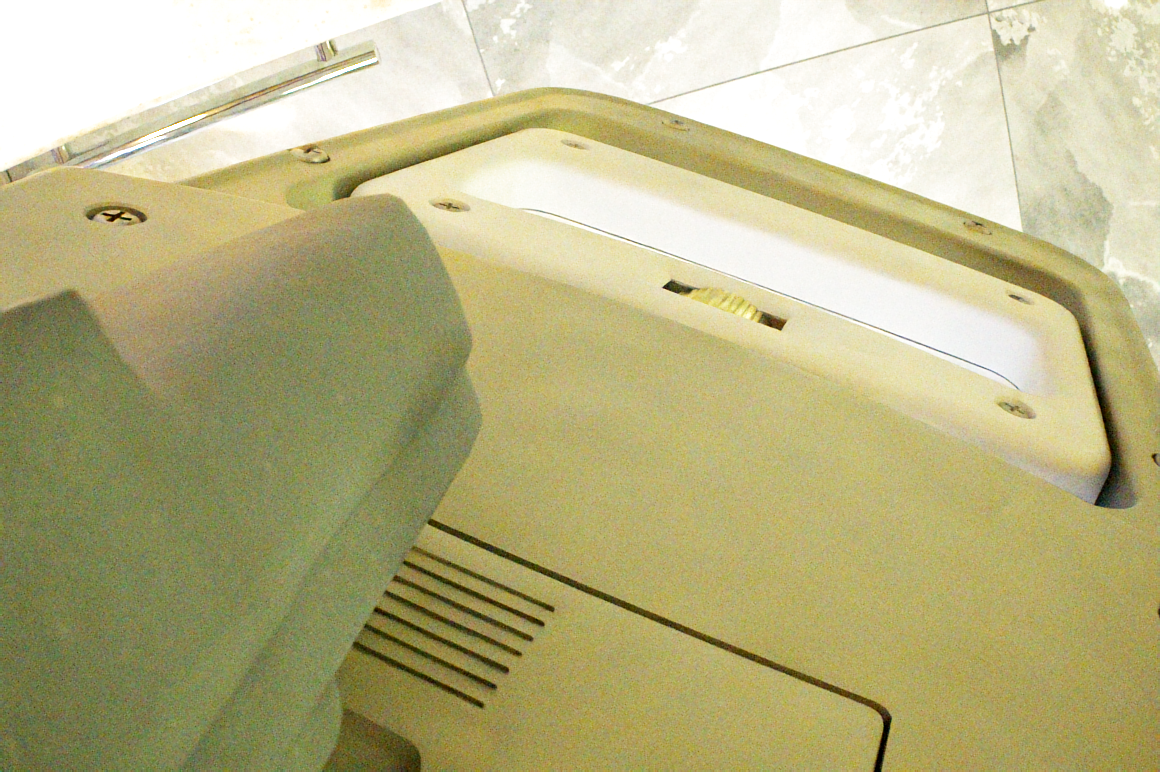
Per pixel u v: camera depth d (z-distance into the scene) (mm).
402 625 54
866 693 56
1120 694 61
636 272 126
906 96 1239
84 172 101
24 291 76
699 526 68
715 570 64
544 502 67
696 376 89
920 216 185
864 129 1254
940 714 56
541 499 67
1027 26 1206
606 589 60
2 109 326
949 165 1278
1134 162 1285
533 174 170
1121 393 125
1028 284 178
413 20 1174
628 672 54
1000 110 1250
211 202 101
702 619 59
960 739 54
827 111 1243
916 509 77
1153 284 1361
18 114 327
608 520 67
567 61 1204
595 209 171
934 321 157
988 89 1239
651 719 51
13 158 333
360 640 52
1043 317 153
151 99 329
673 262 133
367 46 425
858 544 71
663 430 79
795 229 162
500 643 54
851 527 72
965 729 55
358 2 321
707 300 126
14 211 89
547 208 173
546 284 100
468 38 1186
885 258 159
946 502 79
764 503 73
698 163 193
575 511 67
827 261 160
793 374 94
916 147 1267
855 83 1230
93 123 331
